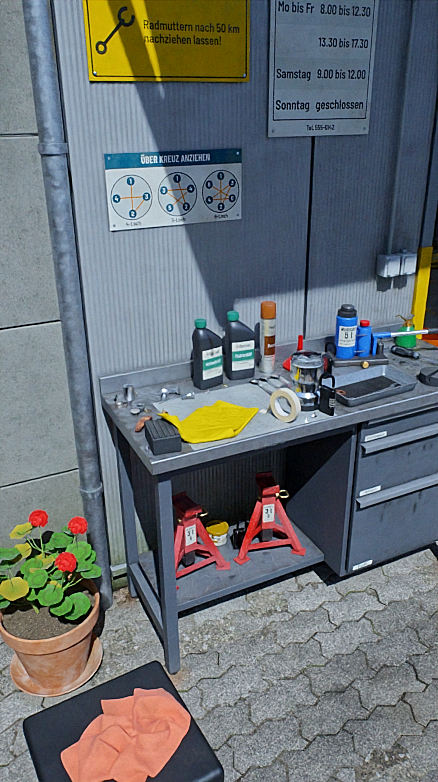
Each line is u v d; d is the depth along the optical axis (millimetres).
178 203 1970
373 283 2439
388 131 2218
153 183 1911
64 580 1937
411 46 2099
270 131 2014
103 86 1755
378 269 2407
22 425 2049
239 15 1839
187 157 1928
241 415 1890
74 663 1983
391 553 2340
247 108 1959
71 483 2209
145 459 1711
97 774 1339
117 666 2103
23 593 1852
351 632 2230
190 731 1442
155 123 1853
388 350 2410
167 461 1683
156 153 1882
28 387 2010
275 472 2578
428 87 2223
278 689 2015
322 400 1906
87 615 1977
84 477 2102
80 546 1968
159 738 1402
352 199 2254
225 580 2233
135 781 1335
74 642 1900
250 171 2041
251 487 2550
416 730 1879
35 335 1958
